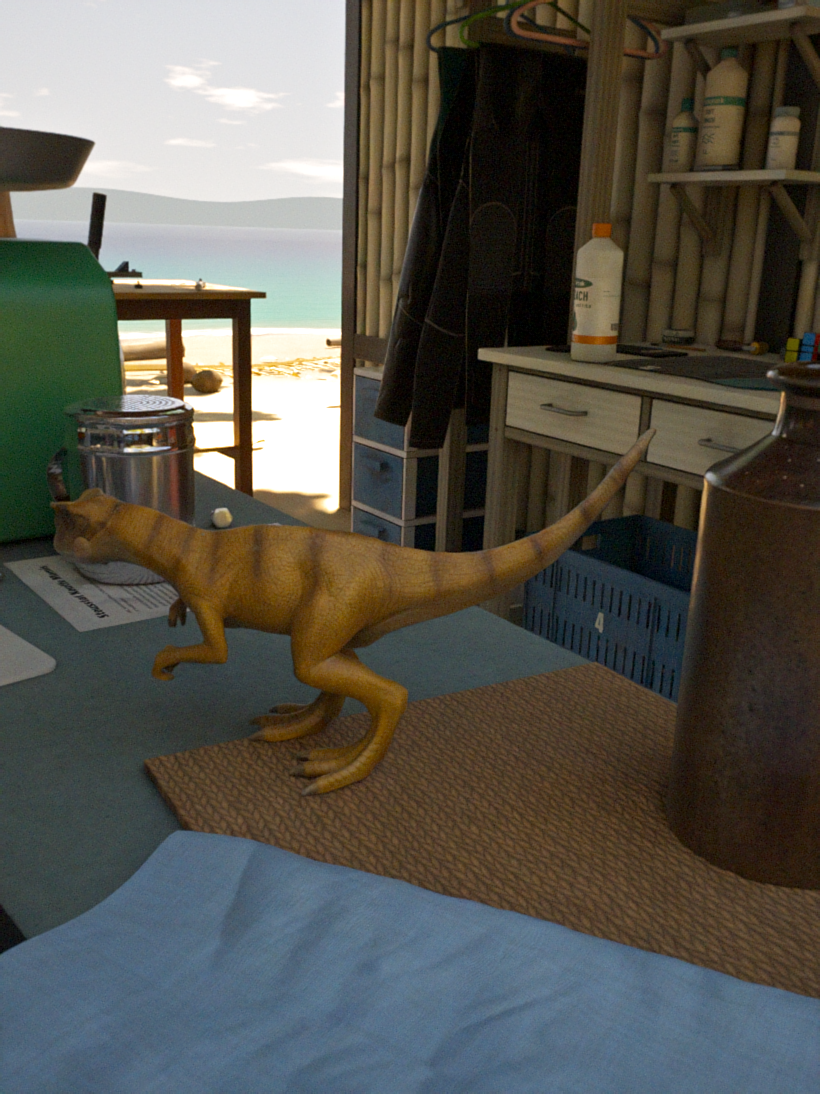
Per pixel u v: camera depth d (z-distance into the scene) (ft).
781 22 6.755
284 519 2.350
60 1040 0.813
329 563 1.176
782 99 7.497
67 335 2.055
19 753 1.282
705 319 8.311
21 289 1.997
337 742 1.307
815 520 0.940
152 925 0.962
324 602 1.167
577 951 0.886
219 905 0.973
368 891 0.954
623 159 8.799
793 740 0.999
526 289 8.361
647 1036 0.820
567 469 8.100
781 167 6.948
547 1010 0.843
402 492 9.878
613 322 6.574
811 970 0.925
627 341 9.033
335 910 0.941
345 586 1.170
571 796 1.200
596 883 1.040
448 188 8.095
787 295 7.651
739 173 7.067
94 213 9.393
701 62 7.468
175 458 1.843
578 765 1.271
